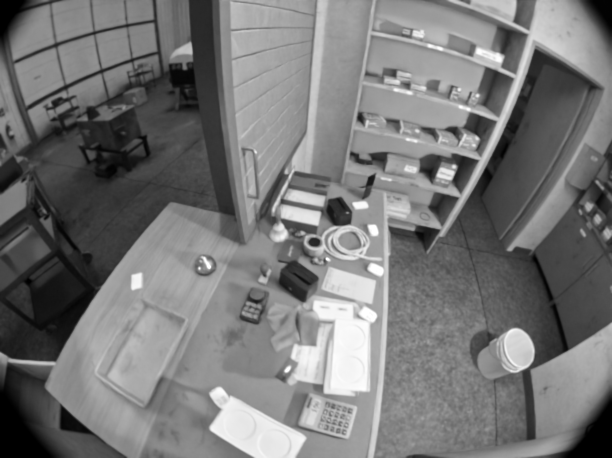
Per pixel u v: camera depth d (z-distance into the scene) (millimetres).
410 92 1350
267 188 1118
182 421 484
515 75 1059
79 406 414
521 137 2193
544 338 1499
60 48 3363
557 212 1814
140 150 3352
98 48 4536
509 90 1139
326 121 1897
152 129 3942
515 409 1095
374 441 488
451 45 1266
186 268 867
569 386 797
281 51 856
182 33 7309
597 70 871
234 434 408
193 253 922
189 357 630
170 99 5314
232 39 510
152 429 444
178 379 573
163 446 415
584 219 1484
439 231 2039
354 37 1416
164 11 6341
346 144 1996
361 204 1207
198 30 574
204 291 806
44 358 1051
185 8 6596
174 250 922
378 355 685
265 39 687
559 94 1486
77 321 1377
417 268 2100
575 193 1609
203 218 1070
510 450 567
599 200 1486
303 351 686
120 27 4911
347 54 1508
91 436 344
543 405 933
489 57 1079
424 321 1715
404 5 1177
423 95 1339
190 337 678
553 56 1042
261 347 685
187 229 1012
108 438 377
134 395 500
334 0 1265
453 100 1349
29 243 1099
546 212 1862
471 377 1352
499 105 1265
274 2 651
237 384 592
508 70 1129
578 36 804
